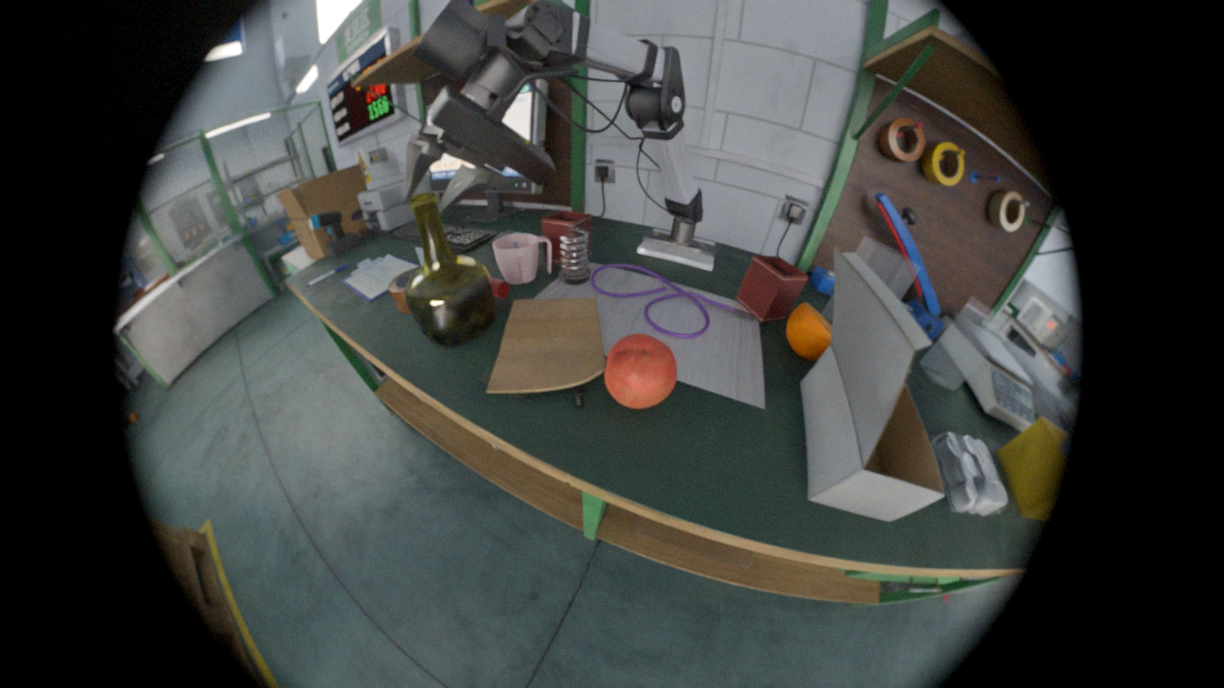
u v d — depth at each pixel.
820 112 0.402
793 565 0.568
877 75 0.263
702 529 0.204
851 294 0.186
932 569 0.113
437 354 0.348
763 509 0.208
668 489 0.229
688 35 0.408
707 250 0.620
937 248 0.388
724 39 0.384
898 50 0.142
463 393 0.302
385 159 1.021
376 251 0.661
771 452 0.255
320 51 0.605
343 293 0.476
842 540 0.171
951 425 0.248
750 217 0.664
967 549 0.104
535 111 0.554
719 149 0.583
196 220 1.320
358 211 0.833
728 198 0.659
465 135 0.158
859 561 0.150
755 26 0.330
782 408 0.300
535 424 0.278
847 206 0.485
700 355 0.368
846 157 0.412
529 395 0.306
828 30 0.255
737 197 0.646
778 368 0.354
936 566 0.111
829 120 0.402
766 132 0.501
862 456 0.157
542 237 0.481
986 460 0.143
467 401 0.294
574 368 0.325
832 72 0.321
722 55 0.415
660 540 0.644
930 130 0.248
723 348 0.381
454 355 0.348
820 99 0.381
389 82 0.566
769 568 0.576
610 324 0.412
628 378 0.253
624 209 0.815
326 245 0.631
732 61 0.416
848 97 0.340
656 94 0.314
